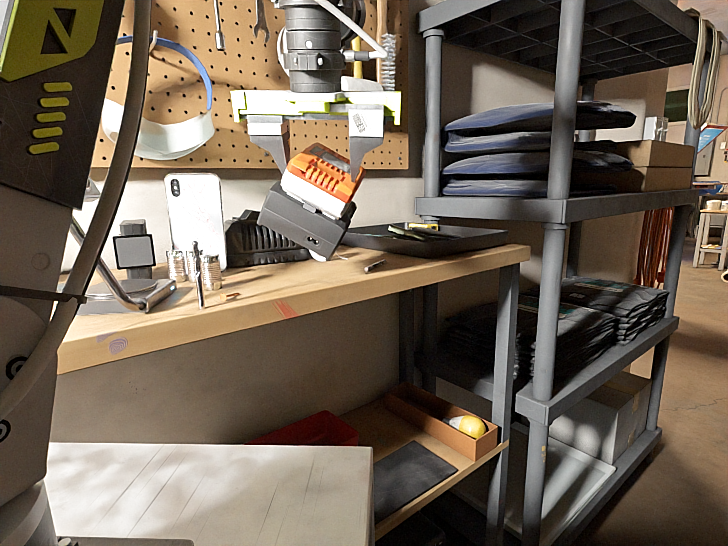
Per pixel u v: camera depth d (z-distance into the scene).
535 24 0.988
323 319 0.962
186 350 0.773
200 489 0.270
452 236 0.815
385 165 0.975
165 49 0.653
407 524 0.995
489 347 1.052
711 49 1.182
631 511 1.306
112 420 0.711
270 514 0.248
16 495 0.147
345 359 1.024
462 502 1.185
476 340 1.092
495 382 0.905
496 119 0.947
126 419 0.725
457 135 1.085
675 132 7.447
